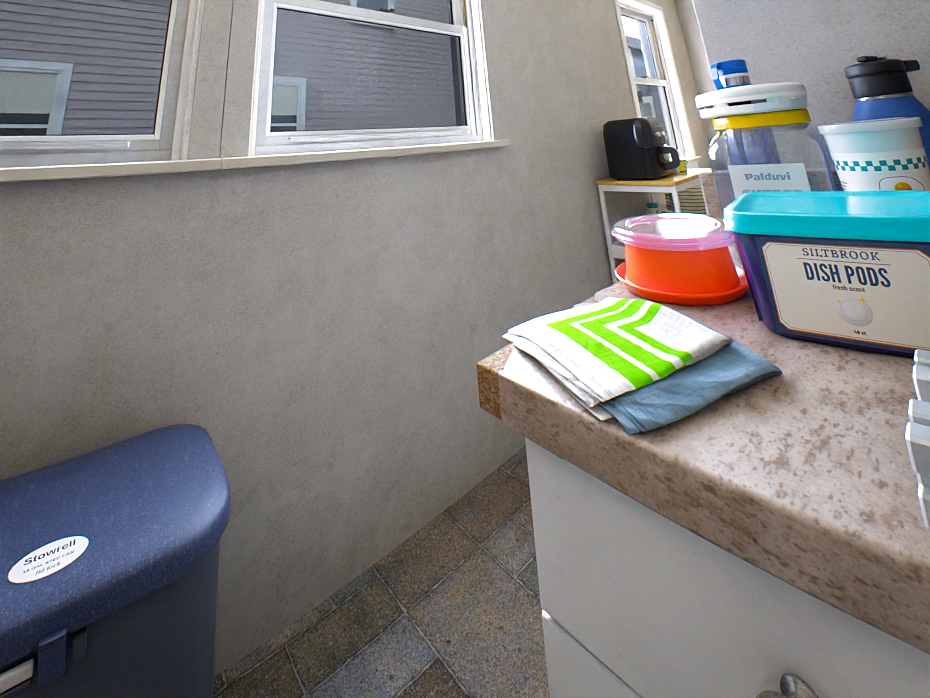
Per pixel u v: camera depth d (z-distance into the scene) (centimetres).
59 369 72.6
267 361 95.9
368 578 92.9
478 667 72.8
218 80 105.4
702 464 21.1
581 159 205.7
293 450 93.7
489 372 33.1
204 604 49.2
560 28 226.1
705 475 20.5
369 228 122.9
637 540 24.5
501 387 31.8
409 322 122.7
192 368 86.1
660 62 329.2
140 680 41.9
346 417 103.5
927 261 27.3
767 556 17.8
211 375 88.0
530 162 179.5
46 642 37.0
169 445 65.7
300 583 85.9
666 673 21.7
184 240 92.1
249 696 68.2
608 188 201.2
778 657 18.2
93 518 50.1
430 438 116.3
